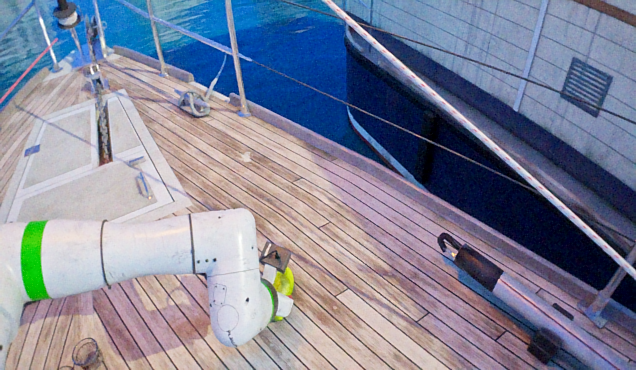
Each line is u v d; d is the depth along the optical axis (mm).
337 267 1096
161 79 1959
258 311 667
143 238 617
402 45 3389
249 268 671
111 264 584
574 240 2069
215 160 1462
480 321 962
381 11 3539
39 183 1380
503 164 2409
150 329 957
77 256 556
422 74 3256
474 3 2539
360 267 1095
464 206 2924
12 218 1243
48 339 920
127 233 611
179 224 648
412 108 3152
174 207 1284
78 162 1469
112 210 1273
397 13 3335
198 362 896
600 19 1796
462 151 2754
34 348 898
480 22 2544
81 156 1497
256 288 675
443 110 2805
